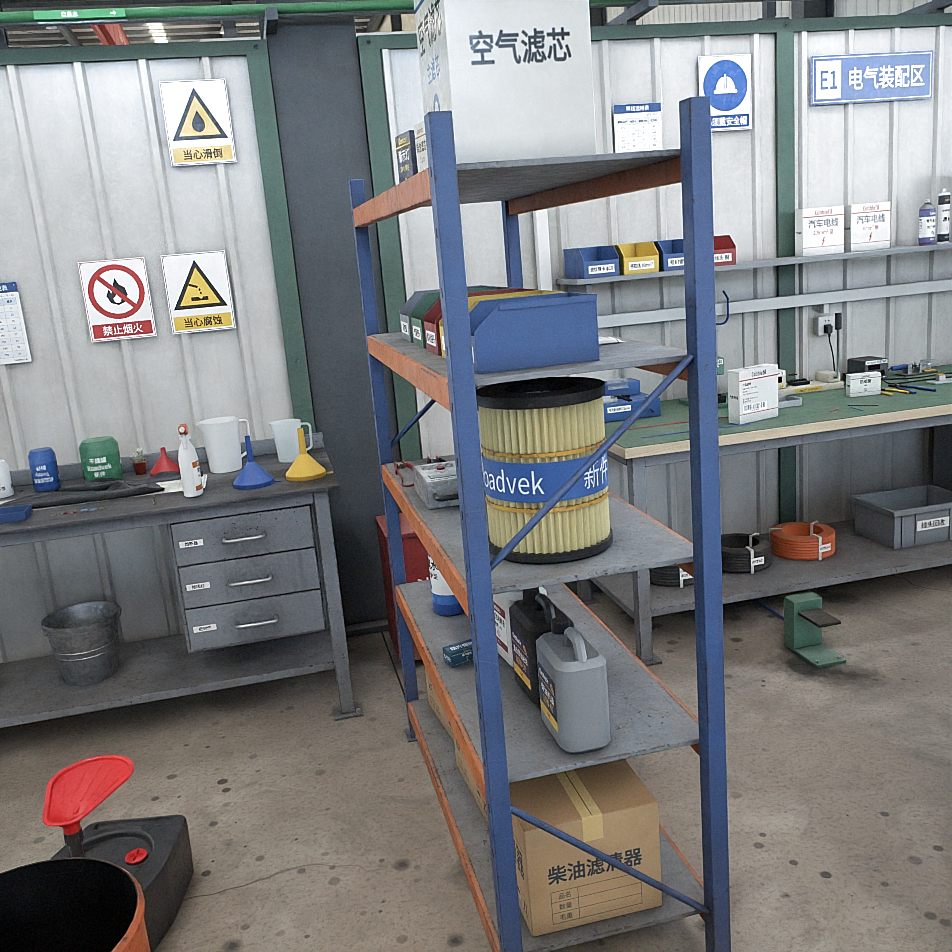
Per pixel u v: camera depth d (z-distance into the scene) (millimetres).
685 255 1708
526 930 2019
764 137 4042
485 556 1703
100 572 3777
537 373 1701
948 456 4329
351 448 3913
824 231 4040
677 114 3934
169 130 3490
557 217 3903
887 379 4167
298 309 3728
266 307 3718
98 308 3561
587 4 1629
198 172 3559
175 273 3597
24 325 3514
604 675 1894
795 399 3810
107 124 3454
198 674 3324
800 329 4265
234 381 3749
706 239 1674
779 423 3470
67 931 1706
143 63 3426
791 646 3531
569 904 1999
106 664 3341
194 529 3076
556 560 1869
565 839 1884
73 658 3276
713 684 1872
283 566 3170
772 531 4030
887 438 4481
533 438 1826
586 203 3925
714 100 3940
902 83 4113
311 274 3731
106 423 3671
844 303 4288
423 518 2276
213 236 3618
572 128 1668
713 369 1729
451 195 1556
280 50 3535
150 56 3423
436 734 2870
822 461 4442
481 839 2342
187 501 3070
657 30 3823
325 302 3766
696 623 1877
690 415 1777
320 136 3631
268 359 3761
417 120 3701
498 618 2356
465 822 2417
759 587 3672
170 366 3681
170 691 3220
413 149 2450
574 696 1881
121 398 3665
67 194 3472
